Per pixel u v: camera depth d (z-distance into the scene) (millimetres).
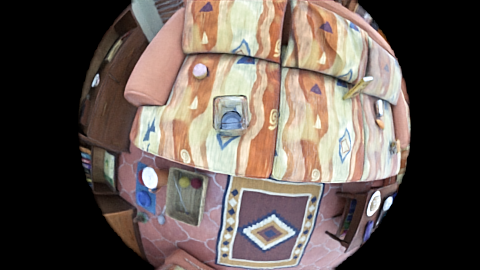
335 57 472
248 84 575
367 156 507
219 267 688
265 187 892
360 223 425
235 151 506
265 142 520
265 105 555
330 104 562
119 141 781
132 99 525
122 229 485
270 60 599
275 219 829
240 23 462
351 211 656
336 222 795
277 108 575
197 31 500
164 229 774
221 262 702
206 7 427
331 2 375
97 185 569
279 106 586
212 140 510
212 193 884
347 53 443
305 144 511
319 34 435
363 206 474
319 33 432
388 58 359
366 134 541
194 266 547
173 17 571
